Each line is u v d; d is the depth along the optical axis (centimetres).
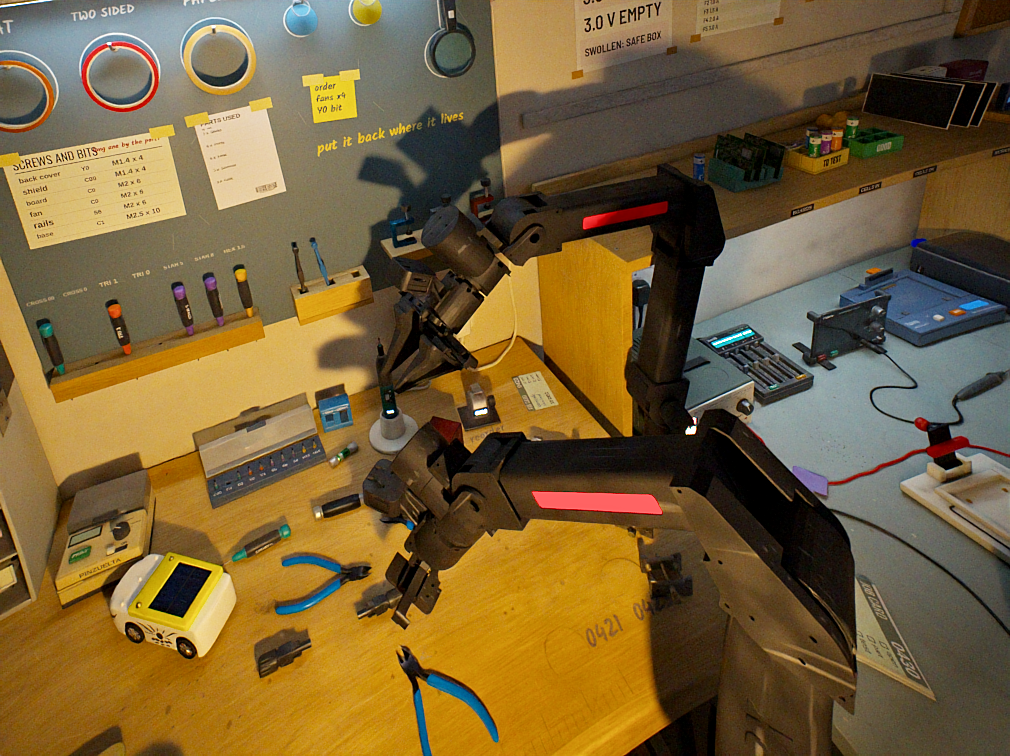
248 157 98.6
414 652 78.0
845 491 105.2
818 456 111.0
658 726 73.0
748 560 42.9
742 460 50.1
